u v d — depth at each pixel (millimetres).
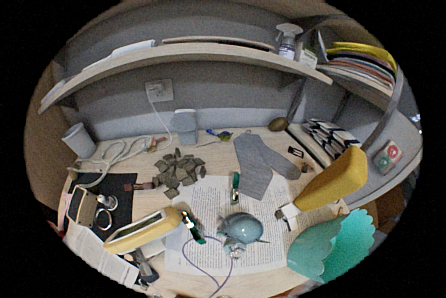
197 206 213
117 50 101
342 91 413
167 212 146
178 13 95
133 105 305
